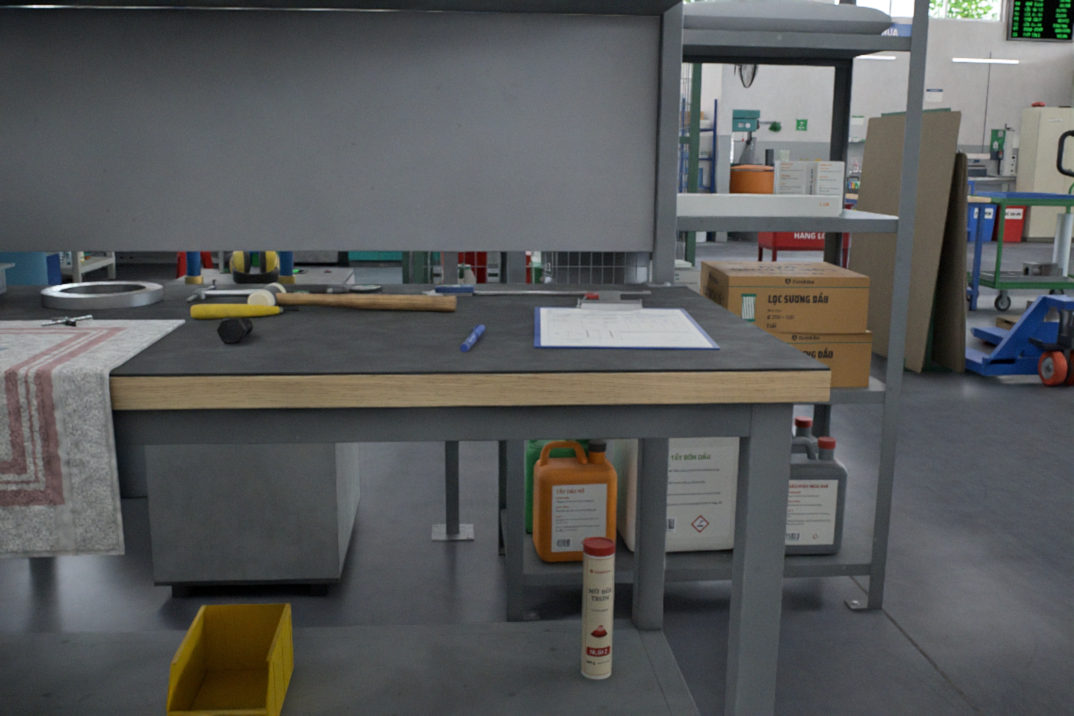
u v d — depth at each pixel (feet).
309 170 5.746
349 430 3.703
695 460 7.928
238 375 3.530
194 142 5.661
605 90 5.803
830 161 8.757
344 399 3.576
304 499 7.952
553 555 7.849
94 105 5.575
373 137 5.742
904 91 55.165
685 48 7.907
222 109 5.640
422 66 5.689
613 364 3.731
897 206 17.713
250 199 5.749
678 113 5.793
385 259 31.531
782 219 7.344
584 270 14.777
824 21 7.184
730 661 4.138
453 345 4.068
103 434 3.499
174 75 5.582
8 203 5.635
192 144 5.662
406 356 3.838
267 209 5.768
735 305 7.569
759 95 54.529
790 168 8.199
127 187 5.676
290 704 5.337
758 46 7.091
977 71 55.297
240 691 5.426
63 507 3.535
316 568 8.071
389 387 3.581
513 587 7.704
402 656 5.872
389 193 5.810
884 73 54.878
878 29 7.238
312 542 8.026
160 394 3.516
